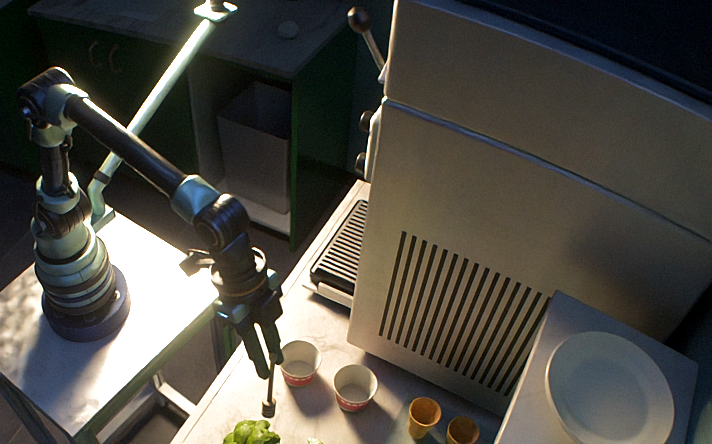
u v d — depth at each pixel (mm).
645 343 698
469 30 577
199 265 770
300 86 1810
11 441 2132
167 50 1911
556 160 642
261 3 1932
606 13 563
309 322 1240
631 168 590
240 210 671
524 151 660
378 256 942
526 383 679
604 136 582
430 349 1050
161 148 2341
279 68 1728
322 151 2230
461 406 1138
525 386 677
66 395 1171
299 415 1144
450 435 1024
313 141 2108
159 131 2266
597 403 650
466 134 687
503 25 560
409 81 671
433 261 885
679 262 638
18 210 2672
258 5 1925
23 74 2305
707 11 577
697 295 654
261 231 2533
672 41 540
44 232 1018
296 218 2310
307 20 1864
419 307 982
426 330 1017
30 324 1254
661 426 621
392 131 743
